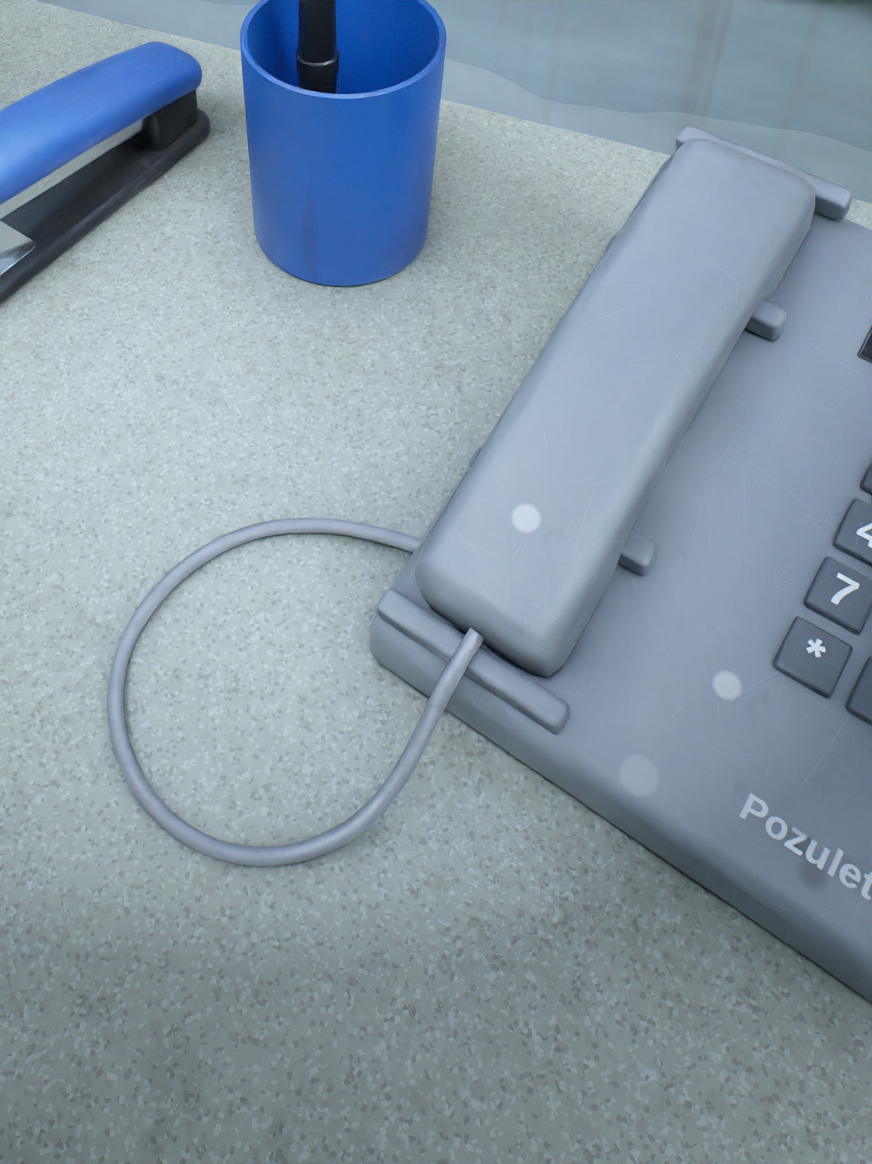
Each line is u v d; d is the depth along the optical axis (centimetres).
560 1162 31.1
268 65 52.6
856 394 40.9
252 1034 33.3
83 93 53.9
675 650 37.5
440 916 35.2
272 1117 32.0
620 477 37.1
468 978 34.1
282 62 53.2
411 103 47.3
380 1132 31.7
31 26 67.0
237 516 44.8
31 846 36.9
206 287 52.9
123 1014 33.7
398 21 52.0
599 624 38.3
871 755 35.1
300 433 47.3
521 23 61.5
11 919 35.5
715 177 42.7
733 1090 32.1
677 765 35.8
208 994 34.0
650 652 37.6
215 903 35.6
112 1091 32.5
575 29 60.5
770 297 43.3
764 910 34.0
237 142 59.7
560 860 36.2
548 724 36.2
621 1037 33.0
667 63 59.6
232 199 56.8
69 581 43.1
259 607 42.2
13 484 46.0
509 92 64.3
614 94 61.8
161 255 54.4
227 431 47.5
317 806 37.5
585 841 36.6
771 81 58.0
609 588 38.9
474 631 37.3
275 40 52.3
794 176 42.6
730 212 41.7
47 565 43.6
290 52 53.2
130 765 38.0
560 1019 33.3
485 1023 33.3
